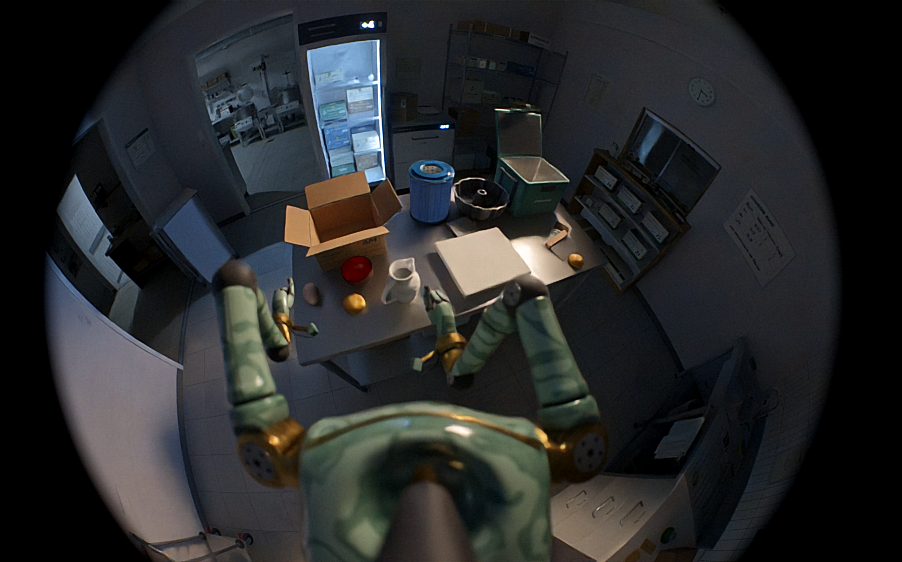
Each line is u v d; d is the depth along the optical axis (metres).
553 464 0.190
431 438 0.179
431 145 1.978
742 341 0.819
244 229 2.062
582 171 2.220
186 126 0.963
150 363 0.790
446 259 0.859
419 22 1.242
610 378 1.541
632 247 1.735
